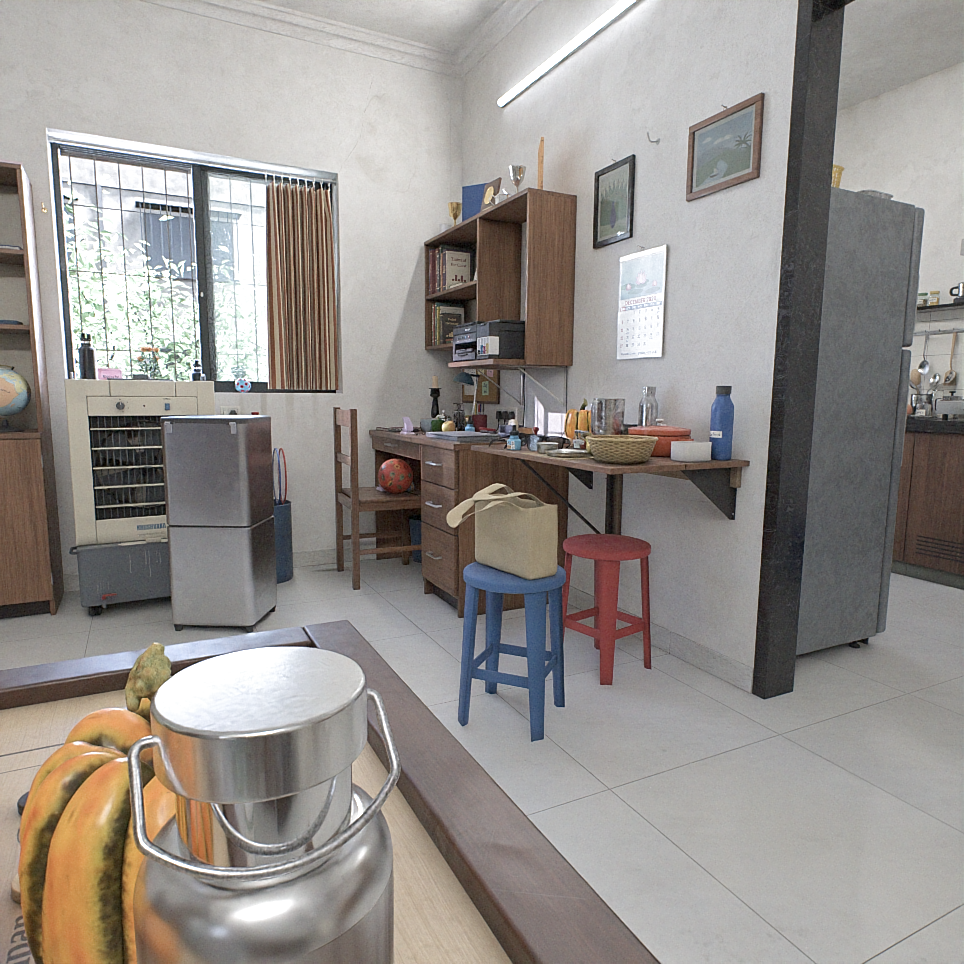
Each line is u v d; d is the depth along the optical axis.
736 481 2.152
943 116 3.810
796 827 1.493
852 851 1.416
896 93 4.034
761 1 1.995
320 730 0.173
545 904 0.387
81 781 0.316
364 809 0.205
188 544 2.621
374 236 3.660
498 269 3.251
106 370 3.459
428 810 0.478
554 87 2.972
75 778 0.315
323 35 3.391
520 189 3.276
